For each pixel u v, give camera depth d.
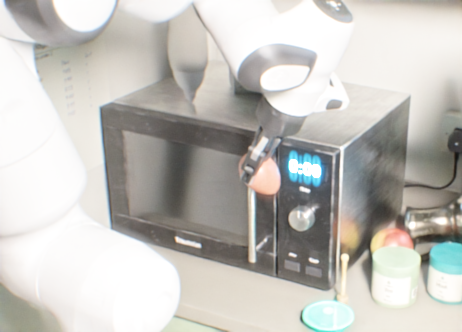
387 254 1.449
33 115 0.718
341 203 1.414
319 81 1.127
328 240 1.413
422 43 1.692
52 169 0.749
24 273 0.842
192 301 1.429
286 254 1.463
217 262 1.559
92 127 1.539
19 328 1.474
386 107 1.568
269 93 1.152
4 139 0.702
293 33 1.034
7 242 0.803
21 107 0.705
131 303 0.800
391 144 1.606
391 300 1.435
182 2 0.854
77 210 0.878
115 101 1.521
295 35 1.035
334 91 1.192
